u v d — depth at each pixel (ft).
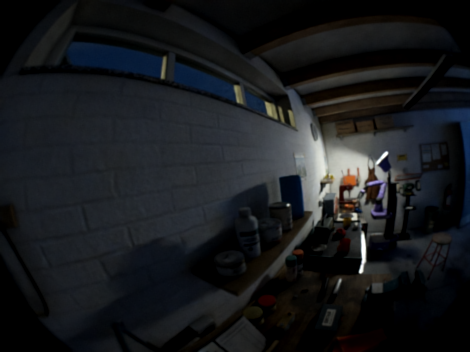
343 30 1.749
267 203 2.439
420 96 2.698
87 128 0.718
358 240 2.975
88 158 0.731
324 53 2.750
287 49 2.748
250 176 2.147
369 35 1.616
